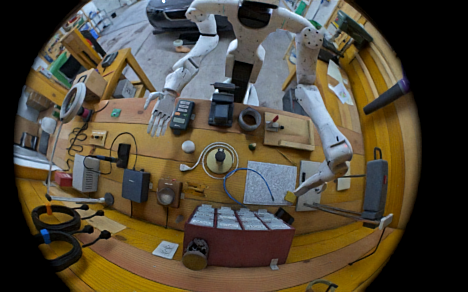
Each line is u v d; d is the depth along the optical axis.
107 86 0.780
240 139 0.696
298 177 0.661
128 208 0.630
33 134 0.970
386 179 0.188
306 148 0.648
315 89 0.462
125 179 0.576
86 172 0.552
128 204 0.634
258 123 0.665
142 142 0.695
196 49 0.547
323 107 0.420
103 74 0.806
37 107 0.982
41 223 0.103
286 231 0.365
